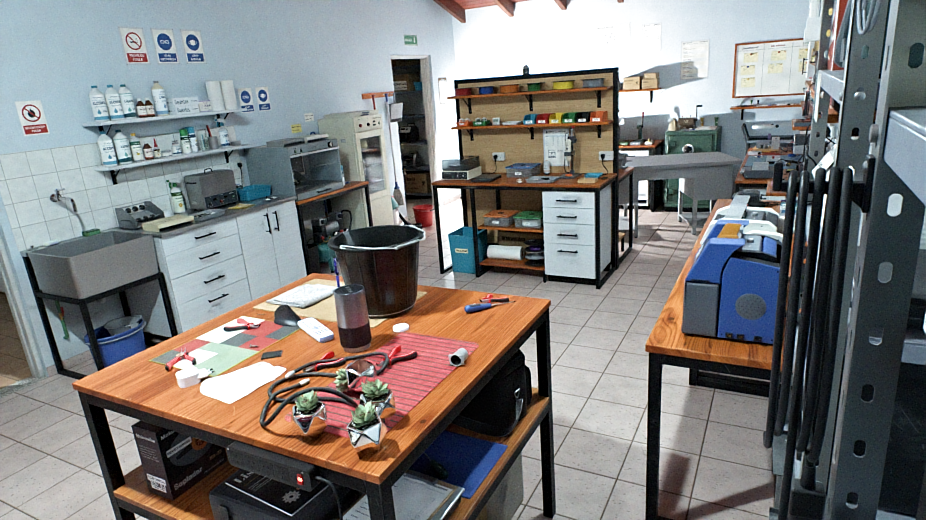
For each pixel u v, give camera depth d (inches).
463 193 221.04
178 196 178.45
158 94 167.83
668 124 285.70
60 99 150.80
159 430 66.64
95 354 142.55
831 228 15.76
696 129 263.50
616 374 132.89
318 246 218.62
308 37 226.84
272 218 187.28
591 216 179.90
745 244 78.20
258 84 207.03
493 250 205.25
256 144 208.22
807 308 16.95
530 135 203.57
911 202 16.02
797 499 19.91
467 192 221.90
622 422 114.68
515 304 81.25
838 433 18.06
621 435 110.64
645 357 139.65
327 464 50.16
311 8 227.11
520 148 206.71
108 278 144.17
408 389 60.59
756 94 264.18
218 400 61.46
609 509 92.26
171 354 73.37
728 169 227.21
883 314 17.11
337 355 69.79
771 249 76.70
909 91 15.34
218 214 170.50
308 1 225.43
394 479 50.09
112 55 161.58
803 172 16.33
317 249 211.65
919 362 31.62
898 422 36.49
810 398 16.84
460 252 208.81
